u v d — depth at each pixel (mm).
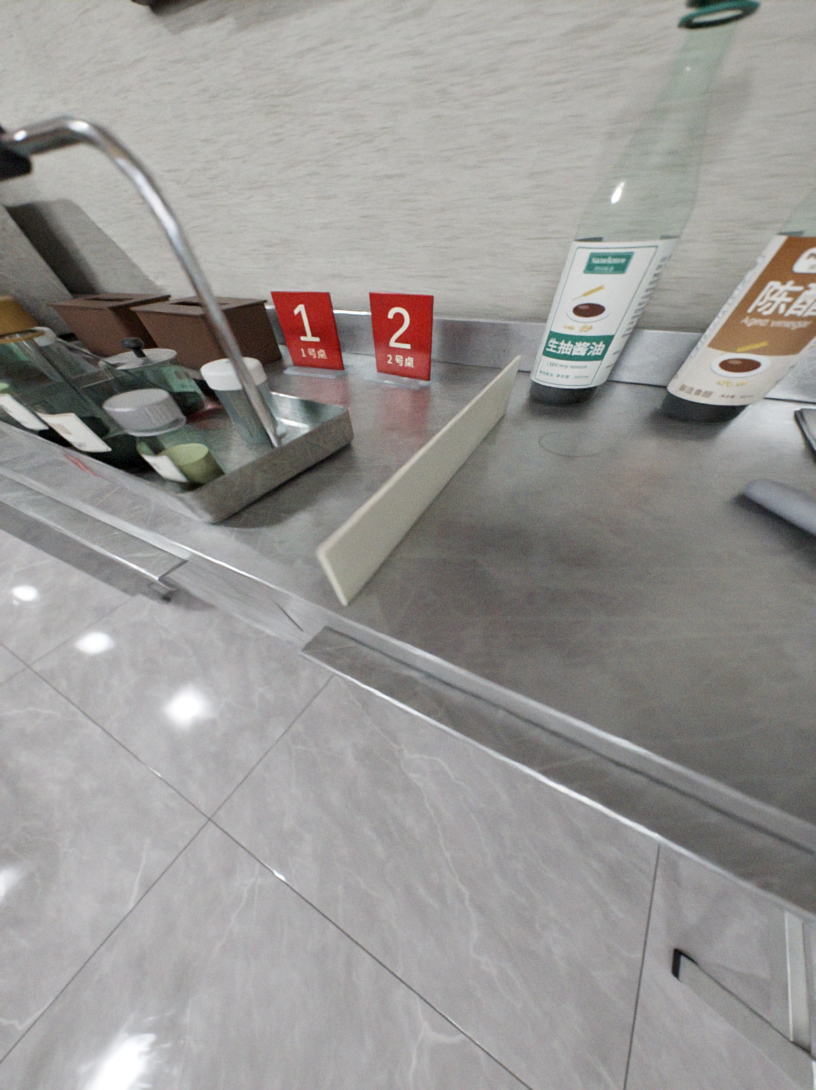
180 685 938
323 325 385
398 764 781
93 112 403
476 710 178
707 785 120
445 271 373
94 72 370
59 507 326
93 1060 521
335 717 860
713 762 121
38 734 864
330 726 845
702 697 136
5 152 142
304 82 304
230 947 596
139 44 334
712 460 256
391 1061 509
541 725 171
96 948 602
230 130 357
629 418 310
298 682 929
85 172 470
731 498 223
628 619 163
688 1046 506
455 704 180
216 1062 515
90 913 633
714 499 223
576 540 202
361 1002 548
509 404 344
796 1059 383
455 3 239
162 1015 548
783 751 122
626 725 131
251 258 463
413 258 377
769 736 126
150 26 320
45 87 404
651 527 207
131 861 682
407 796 737
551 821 697
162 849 693
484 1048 513
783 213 248
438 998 547
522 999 543
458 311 400
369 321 443
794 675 141
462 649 156
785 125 222
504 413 329
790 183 238
